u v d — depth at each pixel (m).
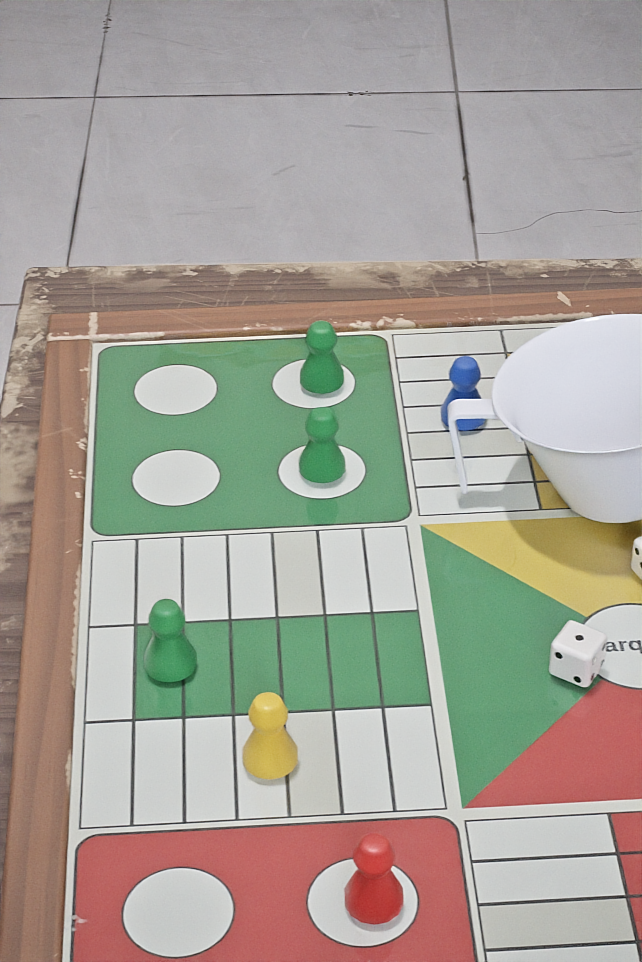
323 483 0.700
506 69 1.830
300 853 0.572
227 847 0.574
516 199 1.656
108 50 1.869
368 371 0.750
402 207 1.648
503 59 1.845
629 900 0.557
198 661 0.632
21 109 1.784
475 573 0.663
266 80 1.820
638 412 0.694
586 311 0.773
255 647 0.637
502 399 0.666
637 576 0.660
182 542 0.677
